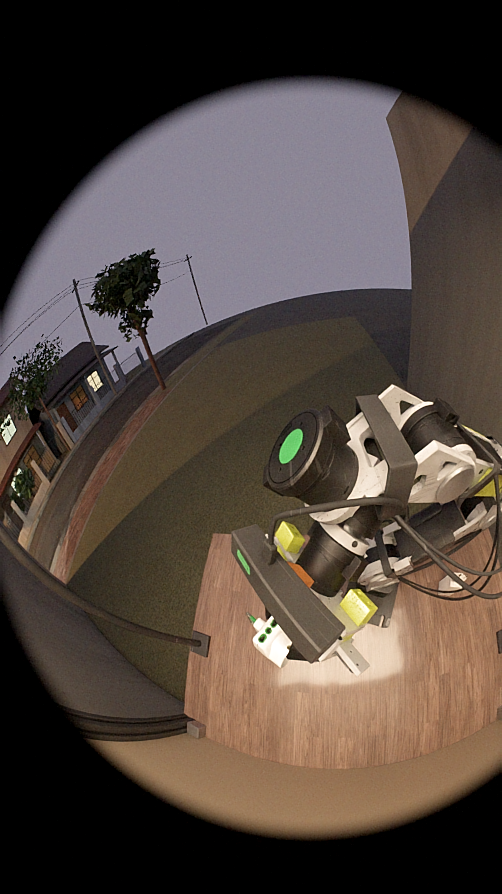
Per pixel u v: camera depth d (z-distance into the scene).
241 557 0.162
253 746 0.186
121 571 1.270
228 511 1.609
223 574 0.517
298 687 0.303
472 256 0.588
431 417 0.157
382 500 0.121
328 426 0.129
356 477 0.152
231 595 0.473
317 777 0.109
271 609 0.134
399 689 0.258
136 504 1.855
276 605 0.128
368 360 3.055
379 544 0.324
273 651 0.173
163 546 1.445
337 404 2.337
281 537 0.231
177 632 0.951
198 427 2.644
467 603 0.336
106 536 1.577
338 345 3.740
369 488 0.140
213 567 0.534
